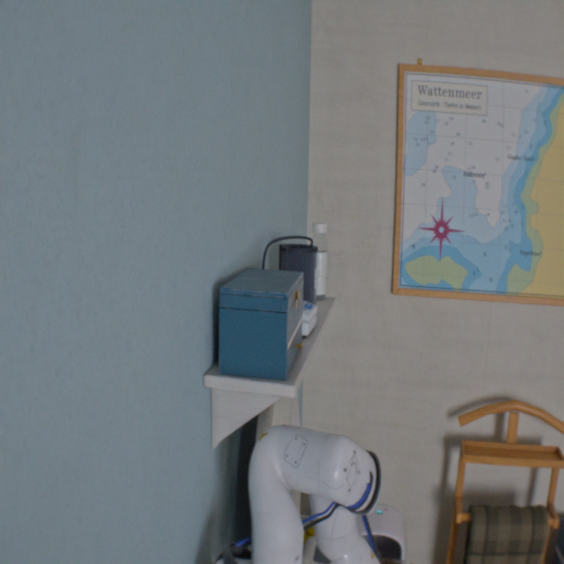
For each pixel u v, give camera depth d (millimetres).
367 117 1952
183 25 747
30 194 428
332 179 2002
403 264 1967
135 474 653
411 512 2066
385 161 1955
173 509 784
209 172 902
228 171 1010
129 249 625
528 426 1937
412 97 1900
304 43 1815
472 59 1851
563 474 1922
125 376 624
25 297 427
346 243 2015
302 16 1754
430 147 1905
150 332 693
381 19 1904
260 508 802
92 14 504
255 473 827
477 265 1911
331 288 2043
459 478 1867
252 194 1198
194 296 856
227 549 829
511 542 1683
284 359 892
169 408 764
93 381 548
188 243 820
